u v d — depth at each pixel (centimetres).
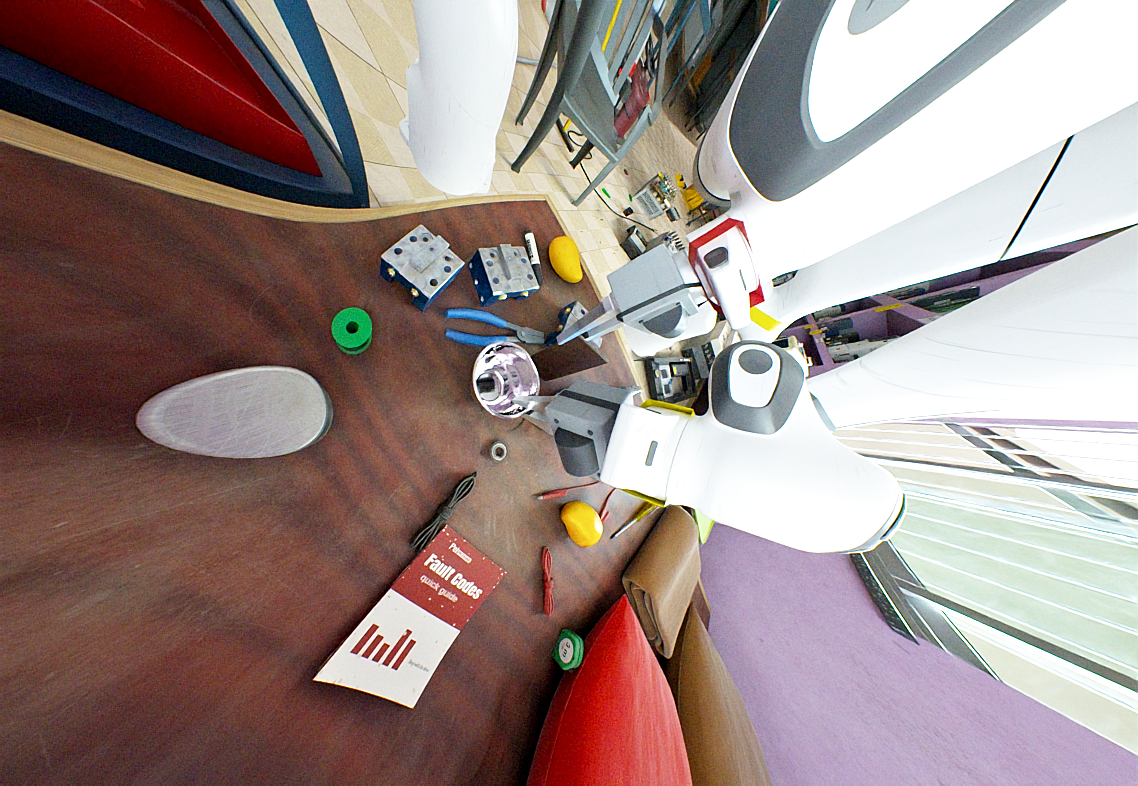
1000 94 14.1
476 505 39.9
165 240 23.7
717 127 17.6
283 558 24.3
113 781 21.7
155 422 18.4
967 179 15.6
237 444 19.8
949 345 20.2
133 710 21.6
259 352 24.8
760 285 20.2
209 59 42.8
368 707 27.6
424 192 89.0
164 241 23.6
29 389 20.6
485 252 40.3
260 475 23.9
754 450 16.2
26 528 20.2
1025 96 14.1
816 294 35.1
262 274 25.8
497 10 25.5
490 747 35.3
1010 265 261.2
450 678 32.4
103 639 21.0
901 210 16.1
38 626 20.4
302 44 33.6
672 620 59.1
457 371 40.9
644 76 179.0
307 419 22.7
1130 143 26.3
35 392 20.7
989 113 14.3
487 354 39.2
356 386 31.2
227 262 24.8
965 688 78.1
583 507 47.6
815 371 202.4
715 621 94.3
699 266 22.6
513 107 127.4
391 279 34.5
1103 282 17.8
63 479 20.6
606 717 37.0
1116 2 13.5
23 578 20.2
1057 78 14.0
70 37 35.2
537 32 149.4
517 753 37.7
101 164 23.4
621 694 38.9
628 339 68.9
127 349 21.9
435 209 40.4
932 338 20.6
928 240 29.5
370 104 80.7
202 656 22.5
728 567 109.2
